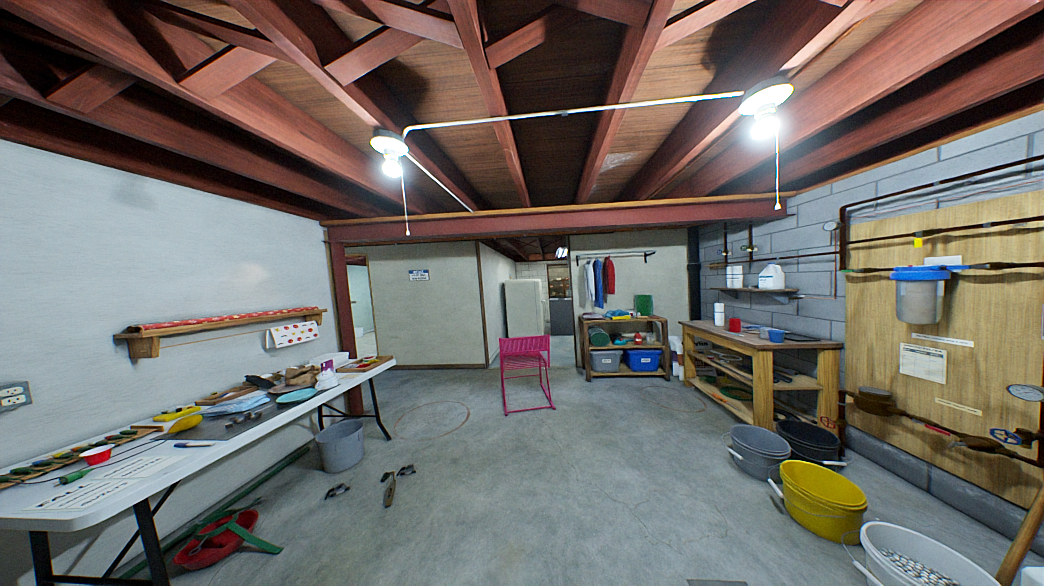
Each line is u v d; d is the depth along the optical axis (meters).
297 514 1.182
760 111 0.725
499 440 1.676
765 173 1.623
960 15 0.609
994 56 0.786
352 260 4.736
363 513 1.173
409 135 0.993
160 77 0.612
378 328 3.174
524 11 0.652
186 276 1.208
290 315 1.543
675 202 1.729
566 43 0.745
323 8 0.625
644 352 2.521
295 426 1.658
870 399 1.224
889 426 1.264
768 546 0.962
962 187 1.006
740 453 1.331
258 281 1.504
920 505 1.101
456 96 0.937
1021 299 0.885
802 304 1.680
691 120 1.058
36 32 0.586
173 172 1.165
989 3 0.570
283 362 1.612
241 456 1.368
